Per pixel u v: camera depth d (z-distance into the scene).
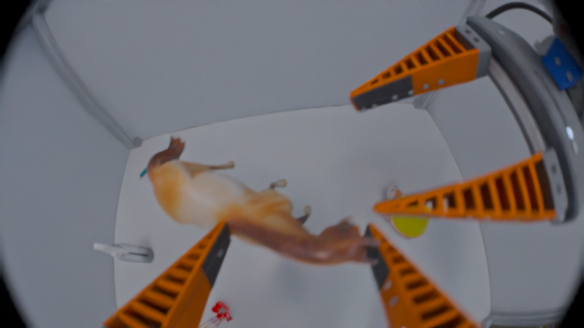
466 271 0.298
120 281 0.297
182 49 0.298
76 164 0.254
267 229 0.104
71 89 0.210
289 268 0.344
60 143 0.197
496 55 0.053
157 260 0.339
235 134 0.498
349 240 0.092
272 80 0.428
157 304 0.055
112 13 0.154
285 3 0.260
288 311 0.301
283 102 0.502
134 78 0.311
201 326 0.275
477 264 0.299
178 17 0.233
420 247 0.346
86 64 0.207
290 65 0.396
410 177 0.429
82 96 0.247
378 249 0.090
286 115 0.526
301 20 0.297
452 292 0.280
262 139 0.488
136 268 0.322
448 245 0.339
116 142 0.421
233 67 0.373
